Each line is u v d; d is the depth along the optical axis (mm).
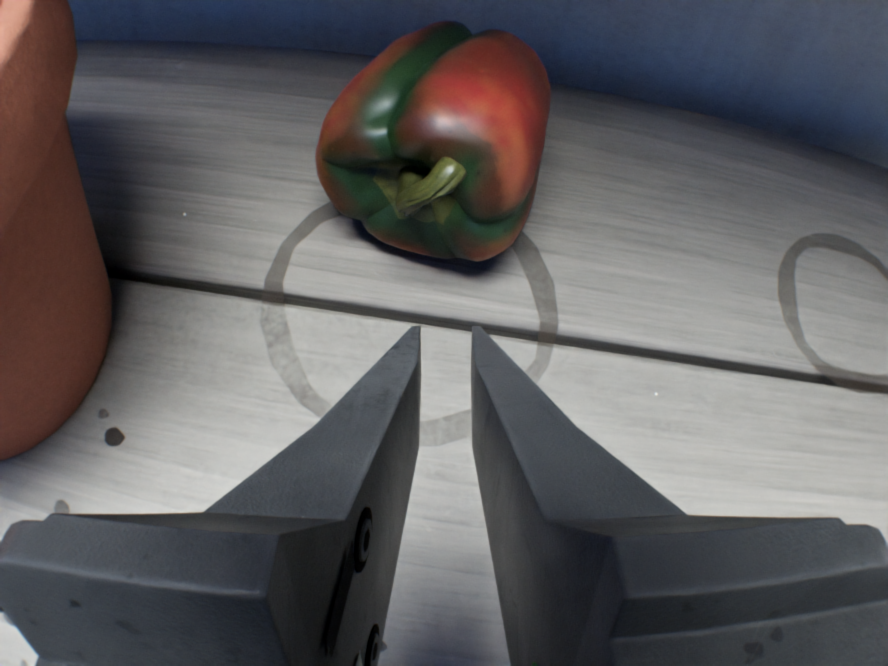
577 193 280
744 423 241
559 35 326
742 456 236
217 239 258
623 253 269
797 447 239
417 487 224
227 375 235
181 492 216
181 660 54
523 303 256
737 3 288
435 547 216
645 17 307
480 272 260
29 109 120
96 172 269
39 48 120
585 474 81
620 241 271
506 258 264
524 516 82
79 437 220
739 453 236
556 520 73
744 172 295
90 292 205
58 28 131
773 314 263
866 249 283
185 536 51
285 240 260
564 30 323
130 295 245
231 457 223
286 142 281
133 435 223
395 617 205
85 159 271
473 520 220
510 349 248
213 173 272
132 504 213
